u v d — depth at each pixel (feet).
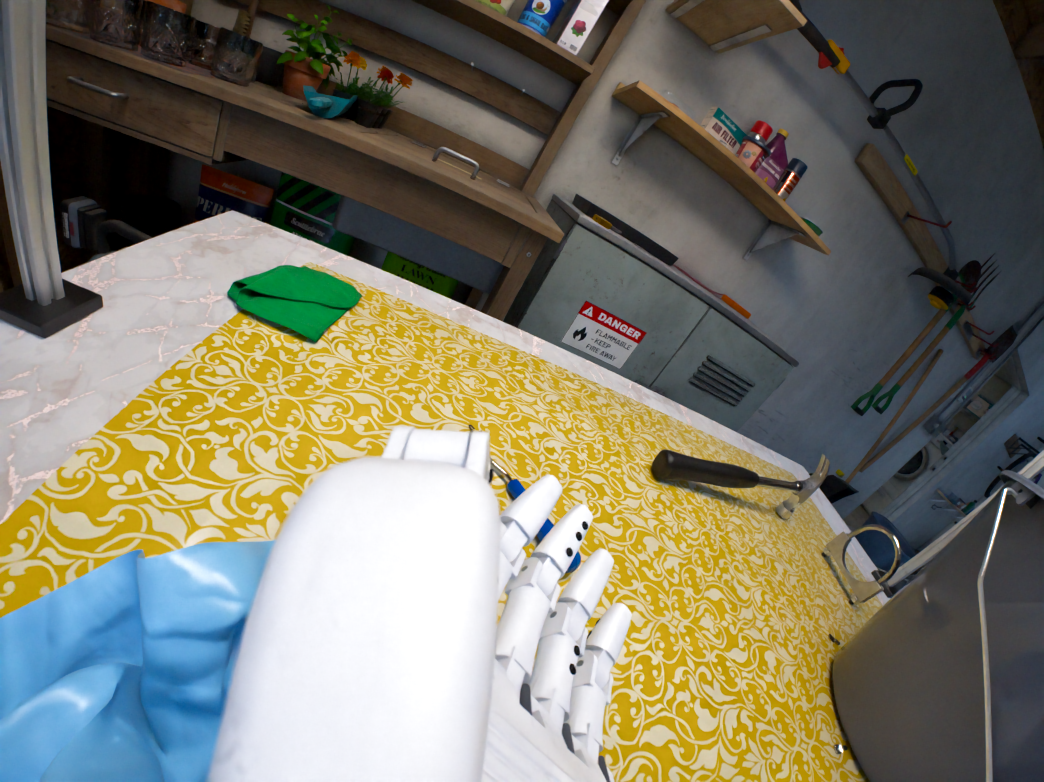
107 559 0.422
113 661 0.323
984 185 3.702
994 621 0.571
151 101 1.502
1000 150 3.387
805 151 3.571
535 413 1.438
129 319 0.769
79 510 0.438
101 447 0.529
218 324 0.947
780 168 3.413
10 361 0.503
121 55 1.287
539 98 3.237
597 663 0.385
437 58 2.867
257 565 0.388
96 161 2.392
